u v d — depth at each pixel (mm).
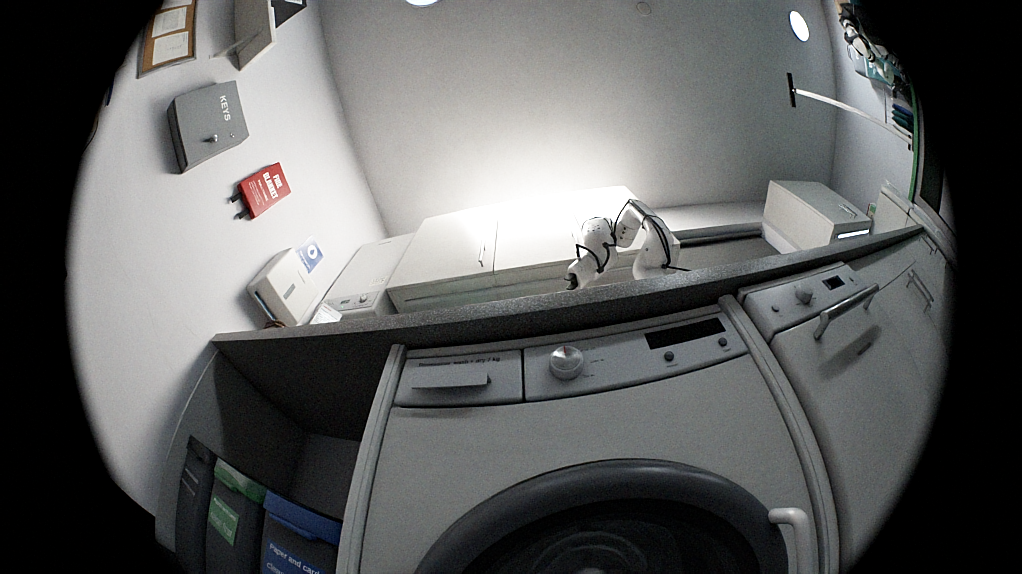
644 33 1209
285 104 968
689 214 1849
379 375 579
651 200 1966
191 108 360
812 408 203
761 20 845
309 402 723
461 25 1237
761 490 176
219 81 487
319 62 1166
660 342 401
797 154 1518
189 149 414
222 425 512
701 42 1162
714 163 1731
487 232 1394
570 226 1204
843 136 1115
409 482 297
